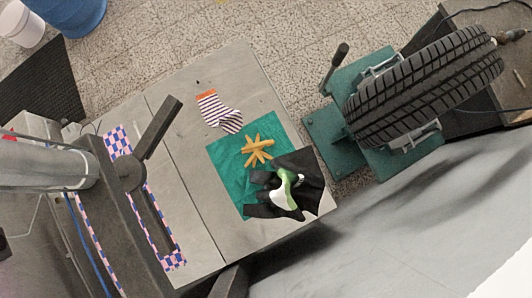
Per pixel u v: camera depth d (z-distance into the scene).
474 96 1.231
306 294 0.789
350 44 2.021
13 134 0.304
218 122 1.173
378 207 1.264
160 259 1.109
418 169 1.498
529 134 0.867
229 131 1.170
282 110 1.183
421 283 0.528
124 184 0.673
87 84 1.983
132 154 0.688
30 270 0.991
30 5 1.465
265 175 1.099
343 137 1.931
